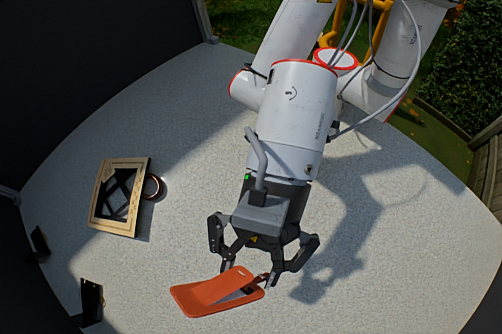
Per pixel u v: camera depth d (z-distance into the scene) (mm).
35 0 217
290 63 197
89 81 626
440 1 130
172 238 498
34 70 405
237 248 238
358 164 550
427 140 1481
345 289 404
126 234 472
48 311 301
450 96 1382
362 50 2089
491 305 204
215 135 627
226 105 677
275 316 389
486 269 322
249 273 236
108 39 554
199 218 519
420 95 1716
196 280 445
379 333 321
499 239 355
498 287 236
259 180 142
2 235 365
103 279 442
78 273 446
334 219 491
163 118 677
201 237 496
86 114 717
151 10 576
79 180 597
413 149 555
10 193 525
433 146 1450
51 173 624
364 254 440
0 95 338
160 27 671
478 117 1210
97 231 512
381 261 424
